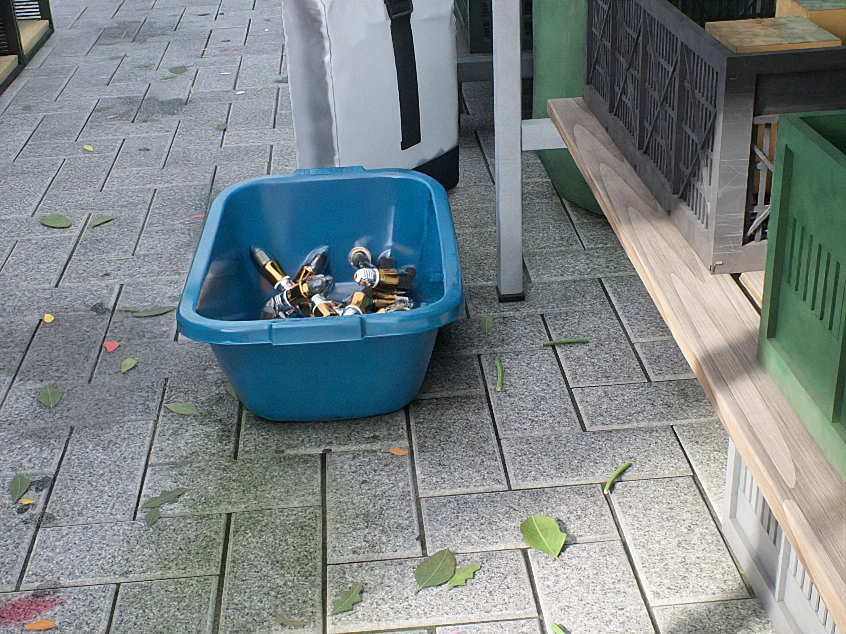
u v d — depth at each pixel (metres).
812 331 0.923
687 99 1.243
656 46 1.343
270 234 1.830
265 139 2.576
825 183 0.875
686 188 1.272
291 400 1.489
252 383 1.470
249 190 1.807
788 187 0.943
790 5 1.448
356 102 1.959
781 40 1.277
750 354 1.040
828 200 0.872
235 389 1.512
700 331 1.081
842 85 1.116
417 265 1.802
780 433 0.927
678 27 1.227
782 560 1.130
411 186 1.810
